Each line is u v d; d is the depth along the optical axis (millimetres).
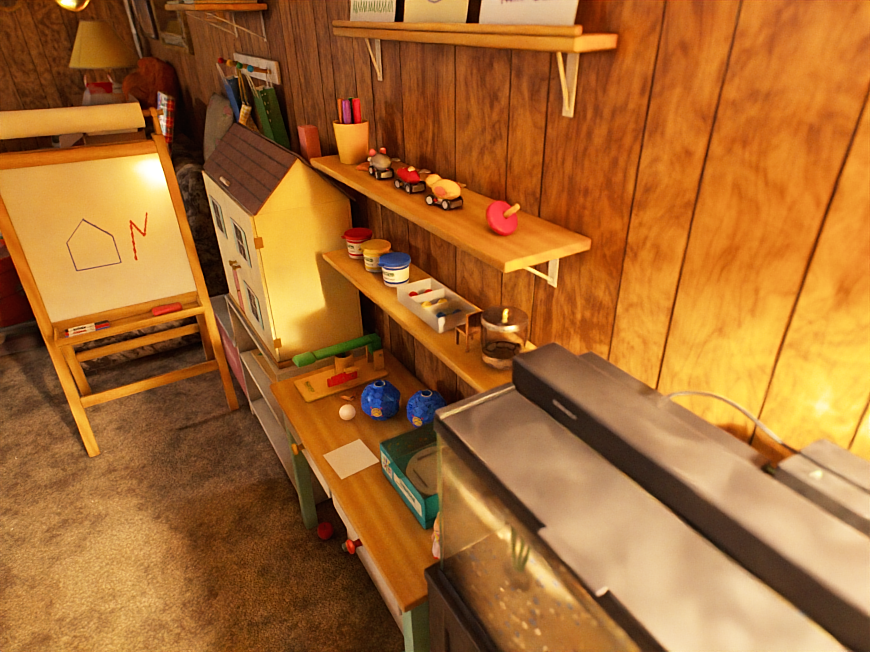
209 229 2685
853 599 449
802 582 479
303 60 1742
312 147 1577
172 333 2602
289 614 1625
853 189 574
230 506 1980
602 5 766
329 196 1566
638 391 755
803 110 594
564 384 700
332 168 1324
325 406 1539
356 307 1761
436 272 1373
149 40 4238
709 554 537
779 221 643
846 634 460
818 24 564
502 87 982
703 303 754
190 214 2623
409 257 1333
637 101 758
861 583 460
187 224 2187
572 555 536
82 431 2182
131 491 2059
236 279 1924
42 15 4546
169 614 1639
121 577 1751
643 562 530
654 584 510
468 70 1052
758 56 617
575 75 830
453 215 1007
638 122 765
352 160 1352
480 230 937
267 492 2031
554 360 747
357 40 1400
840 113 567
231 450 2230
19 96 4672
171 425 2377
